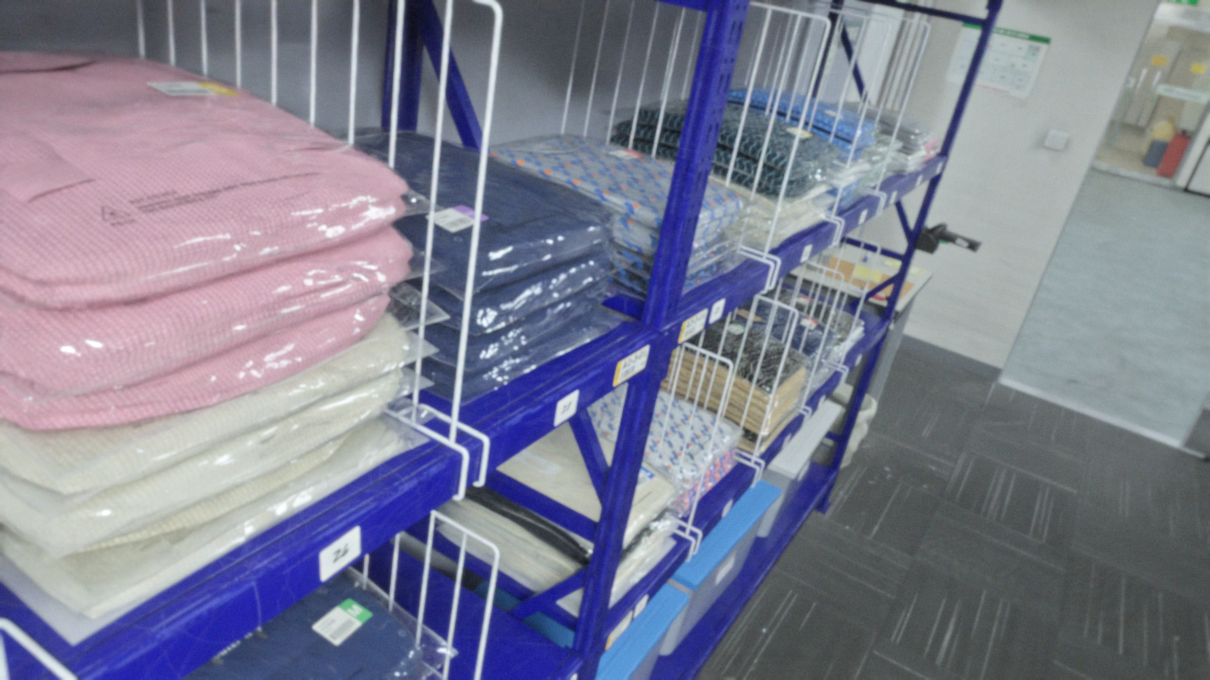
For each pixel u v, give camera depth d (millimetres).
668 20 2020
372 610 1018
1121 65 4057
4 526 583
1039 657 2784
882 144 2151
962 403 4430
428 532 1564
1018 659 2758
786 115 1848
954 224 4642
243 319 564
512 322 877
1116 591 3184
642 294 1221
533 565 1491
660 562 1601
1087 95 4161
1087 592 3147
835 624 2756
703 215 1235
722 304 1295
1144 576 3304
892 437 3964
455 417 784
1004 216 4504
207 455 586
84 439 524
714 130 1025
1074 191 4307
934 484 3650
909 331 4934
